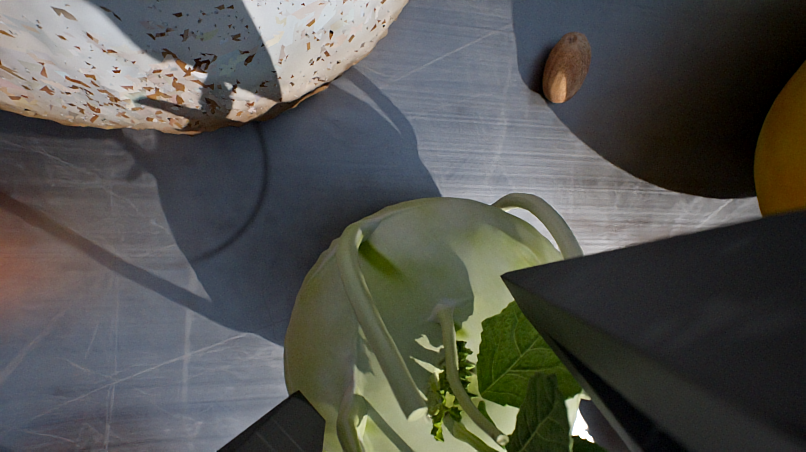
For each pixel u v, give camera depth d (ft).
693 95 0.686
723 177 0.721
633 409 0.194
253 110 0.442
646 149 0.682
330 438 0.403
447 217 0.408
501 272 0.382
